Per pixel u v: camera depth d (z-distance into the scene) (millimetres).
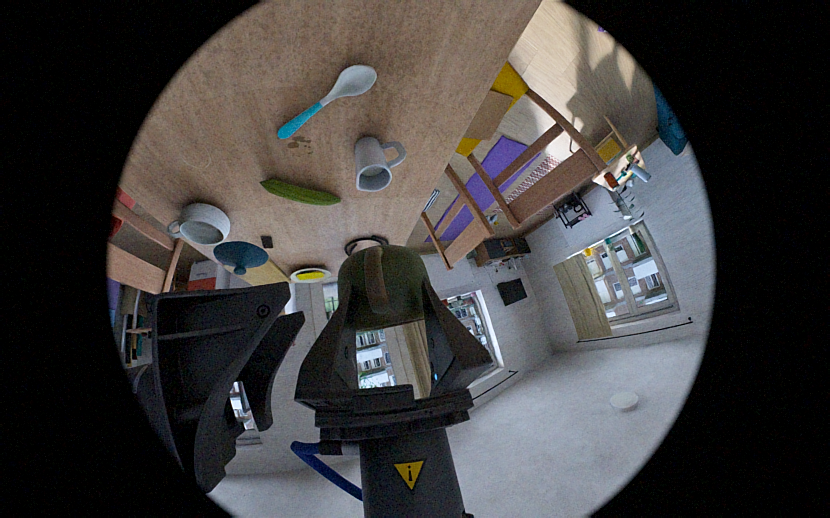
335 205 449
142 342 995
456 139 345
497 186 684
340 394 69
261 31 86
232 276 1529
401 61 180
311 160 303
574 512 345
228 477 845
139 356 906
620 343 1761
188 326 58
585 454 699
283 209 395
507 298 3015
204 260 1352
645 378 940
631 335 1533
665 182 1005
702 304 704
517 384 2399
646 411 636
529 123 994
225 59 91
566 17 294
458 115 288
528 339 2903
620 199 1438
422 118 284
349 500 883
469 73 209
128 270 211
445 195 1684
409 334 2199
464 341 96
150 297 1131
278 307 92
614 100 695
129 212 201
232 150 210
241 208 333
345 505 823
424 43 159
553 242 2847
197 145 165
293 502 775
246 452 1128
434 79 215
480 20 126
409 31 140
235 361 63
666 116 511
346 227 559
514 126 1018
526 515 479
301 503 782
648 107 641
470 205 703
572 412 1229
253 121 188
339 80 181
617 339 1813
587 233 2161
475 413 2031
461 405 74
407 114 270
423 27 137
